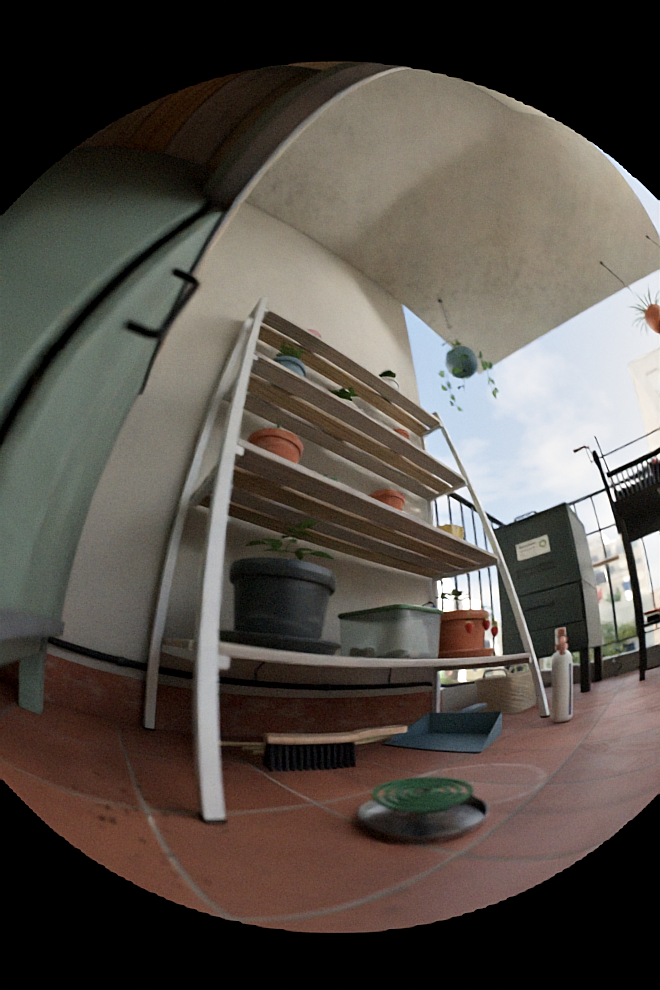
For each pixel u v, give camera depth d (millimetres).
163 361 815
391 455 1080
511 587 916
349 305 1616
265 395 867
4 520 118
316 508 720
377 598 1007
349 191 1413
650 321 1102
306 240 1674
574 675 1251
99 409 293
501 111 610
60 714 344
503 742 508
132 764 279
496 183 1193
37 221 127
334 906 78
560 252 1501
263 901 76
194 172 303
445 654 745
